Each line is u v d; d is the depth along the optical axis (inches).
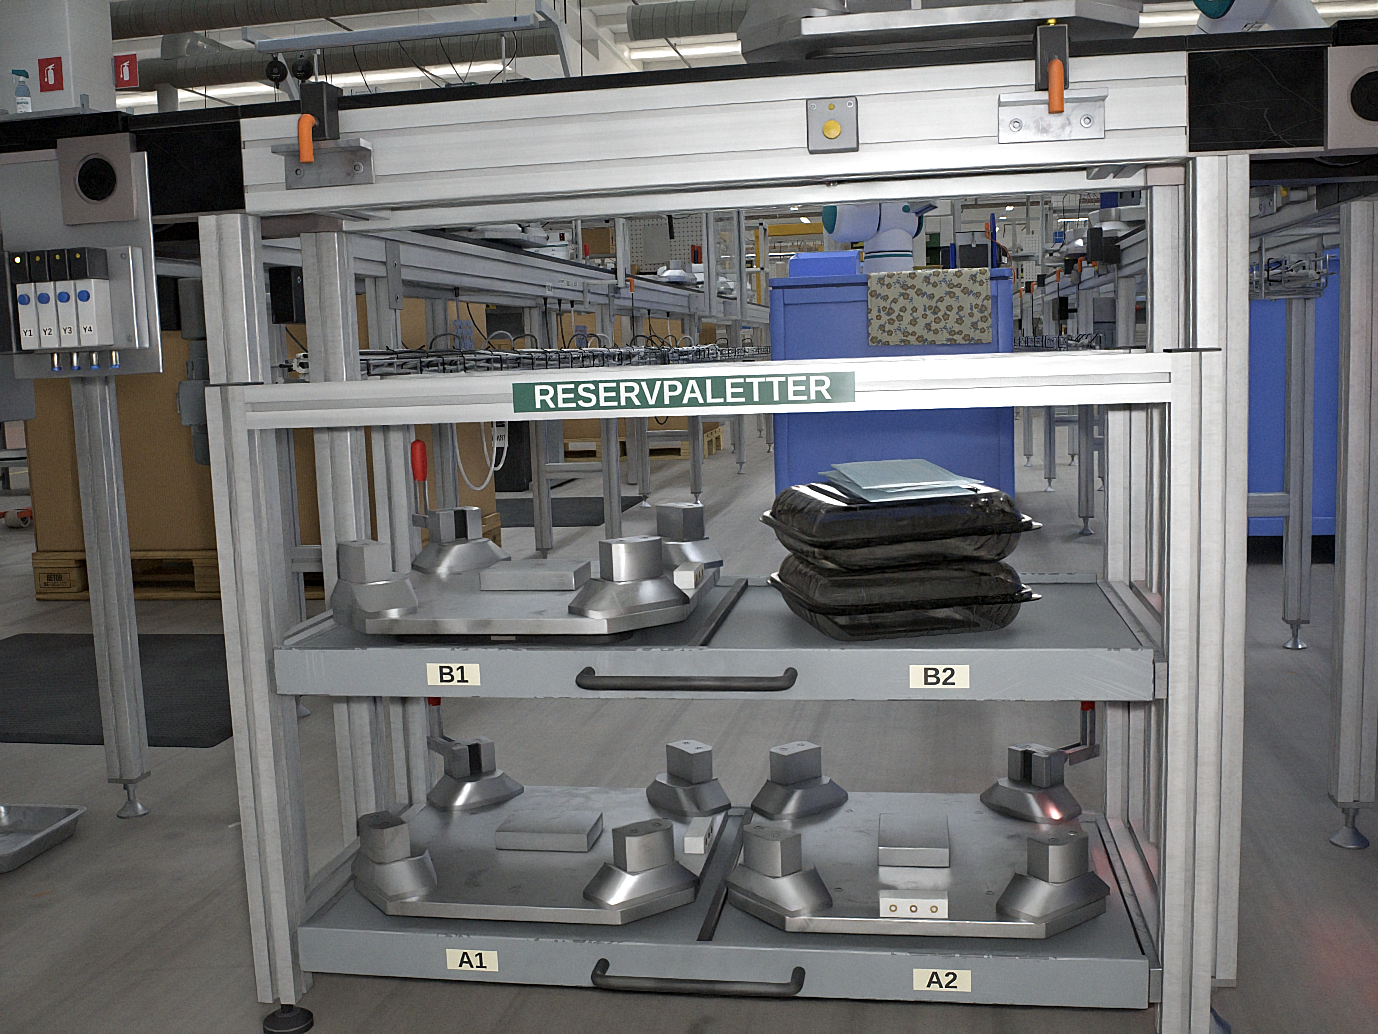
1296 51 43.99
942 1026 50.83
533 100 48.62
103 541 75.92
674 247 460.31
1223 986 48.42
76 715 100.73
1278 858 65.48
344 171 50.03
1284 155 45.22
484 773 61.86
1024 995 46.03
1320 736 84.85
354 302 61.65
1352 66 43.32
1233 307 45.39
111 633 76.59
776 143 47.33
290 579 98.02
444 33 257.33
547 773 84.10
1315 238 99.61
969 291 173.01
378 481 64.08
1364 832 68.24
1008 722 91.25
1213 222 45.15
